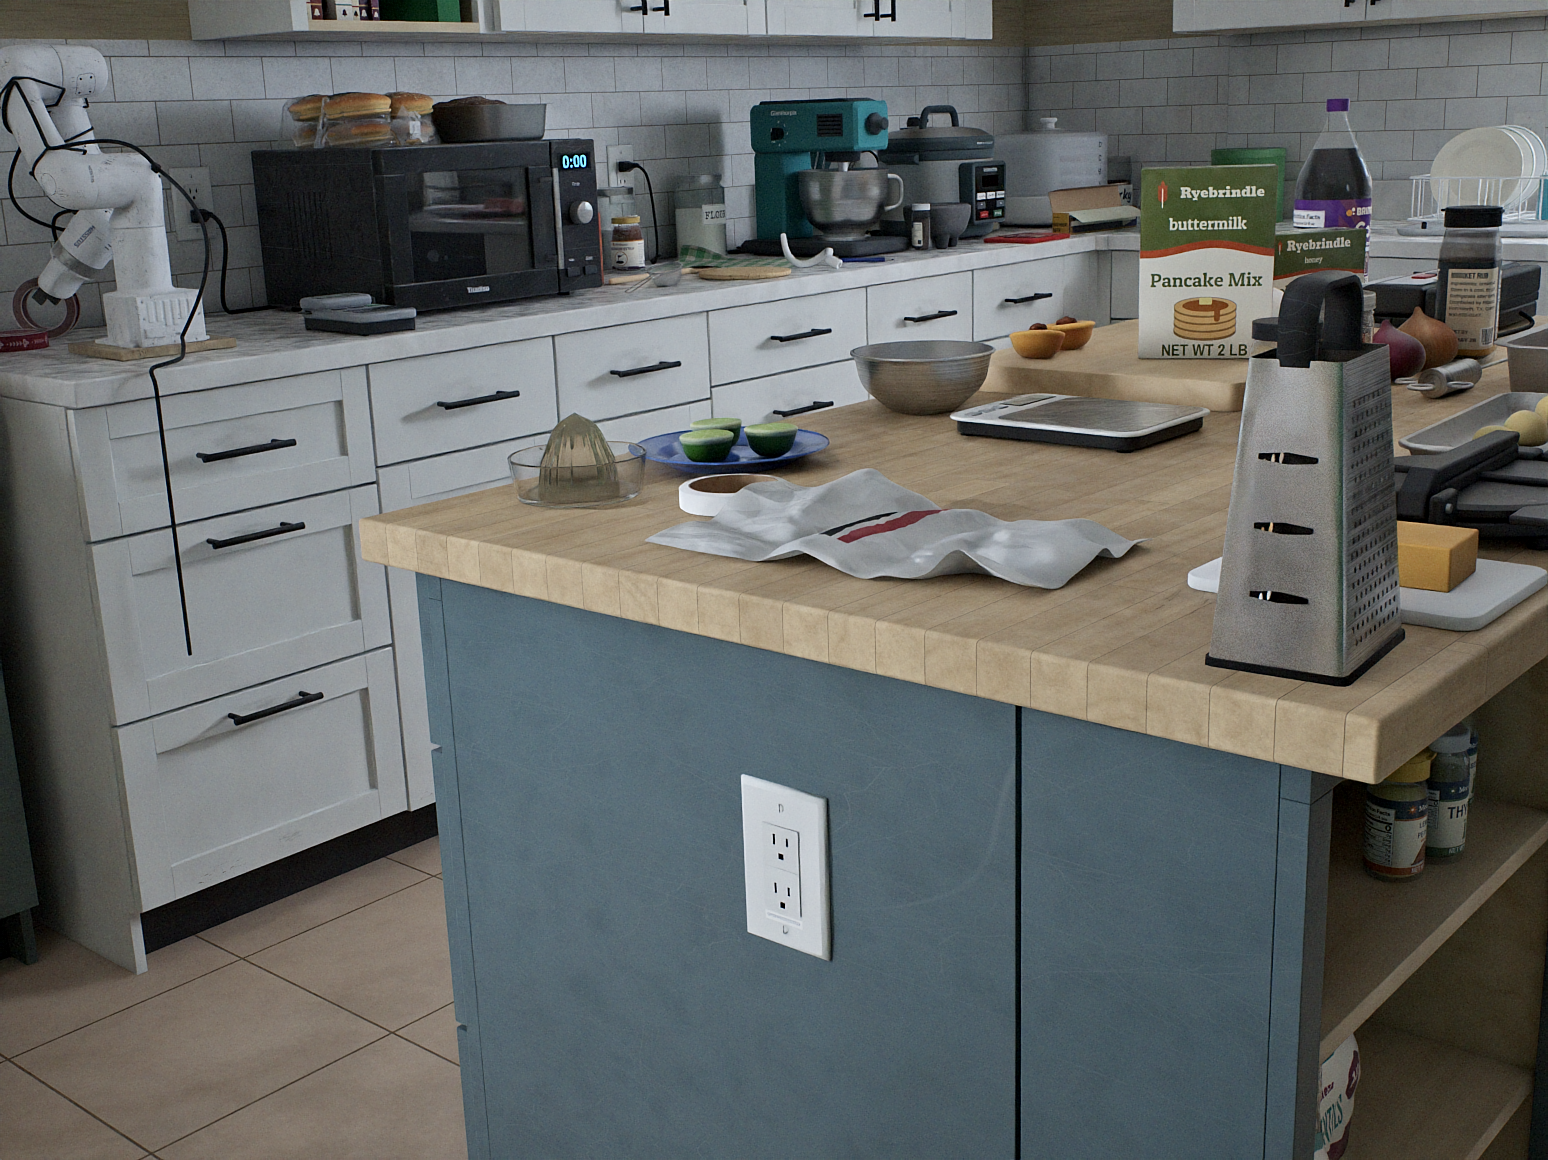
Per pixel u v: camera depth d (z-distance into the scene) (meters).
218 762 2.693
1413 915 1.306
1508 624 1.094
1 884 2.624
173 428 2.546
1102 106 5.021
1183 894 1.075
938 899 1.206
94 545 2.480
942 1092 1.244
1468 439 1.655
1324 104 4.600
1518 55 4.265
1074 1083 1.164
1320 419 0.974
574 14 3.388
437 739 1.554
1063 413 1.762
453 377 2.923
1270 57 4.667
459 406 2.889
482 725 1.501
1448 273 2.113
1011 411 1.789
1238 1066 1.077
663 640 1.330
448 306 3.066
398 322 2.841
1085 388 1.965
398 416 2.848
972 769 1.162
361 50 3.412
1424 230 4.005
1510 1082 1.529
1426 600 1.116
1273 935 1.041
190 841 2.675
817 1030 1.314
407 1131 2.234
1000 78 5.065
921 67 4.774
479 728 1.505
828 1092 1.321
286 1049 2.443
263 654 2.718
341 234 3.034
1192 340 2.021
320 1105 2.300
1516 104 4.293
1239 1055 1.075
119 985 2.644
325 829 2.856
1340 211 2.561
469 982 1.600
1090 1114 1.161
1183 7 4.449
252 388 2.635
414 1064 2.393
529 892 1.510
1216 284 1.998
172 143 3.140
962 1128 1.239
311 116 3.110
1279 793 1.017
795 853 1.278
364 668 2.869
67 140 2.705
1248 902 1.047
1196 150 4.865
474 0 3.237
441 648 1.515
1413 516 1.252
